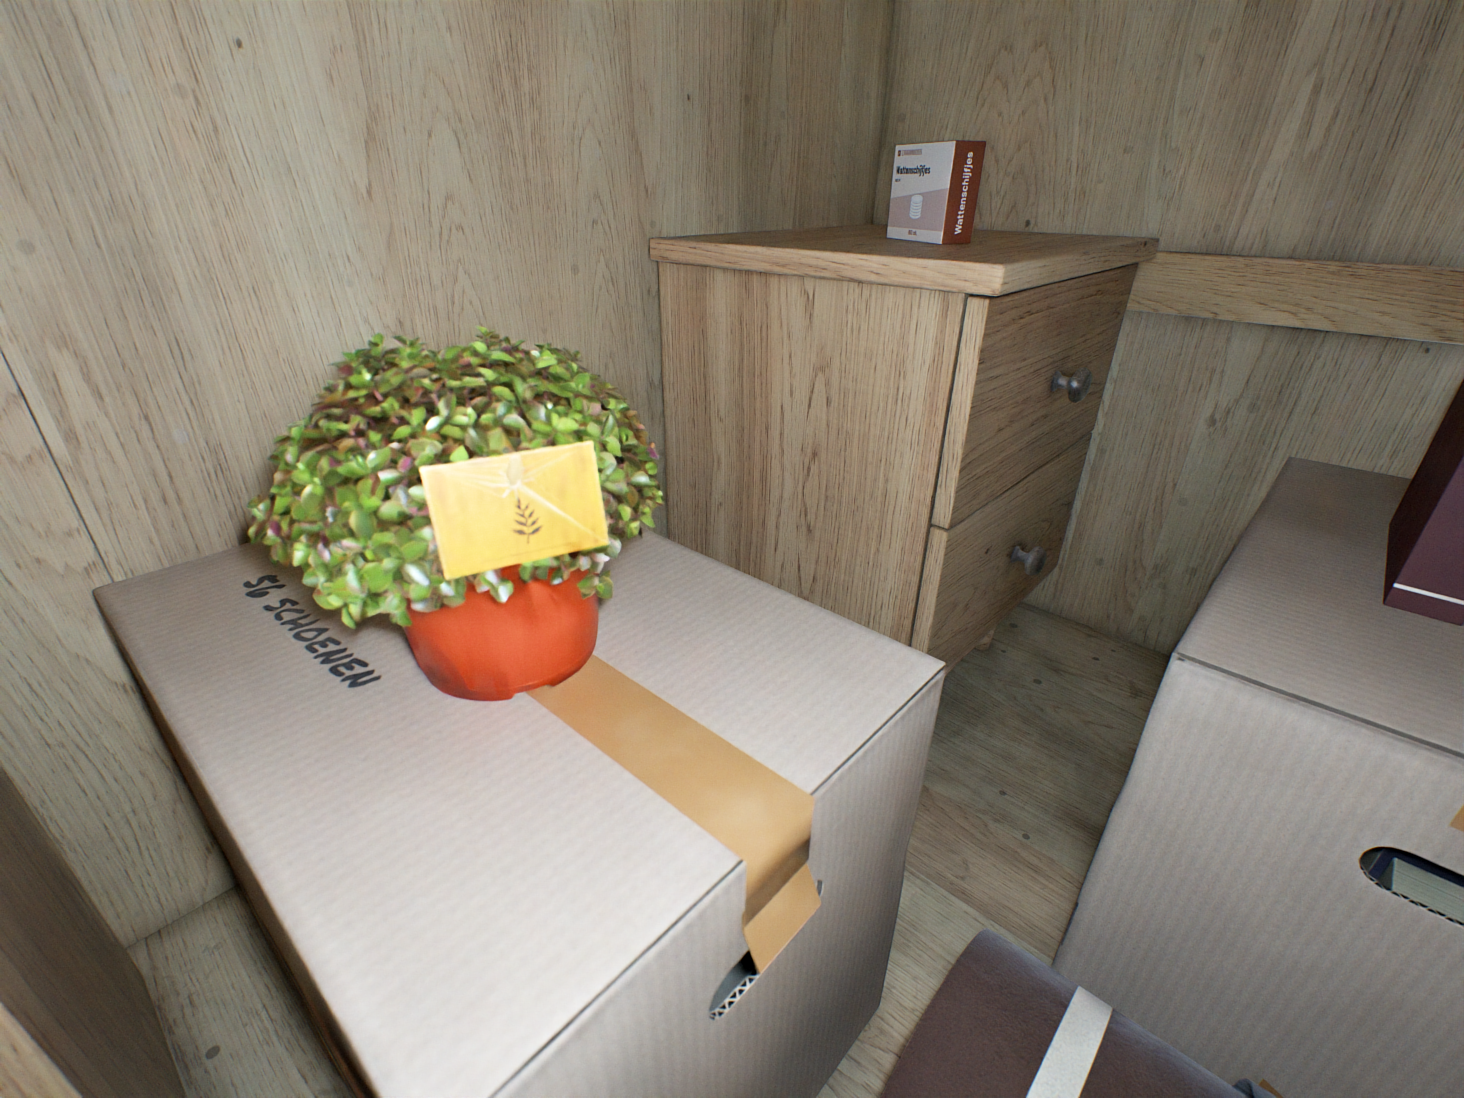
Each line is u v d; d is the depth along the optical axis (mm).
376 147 566
